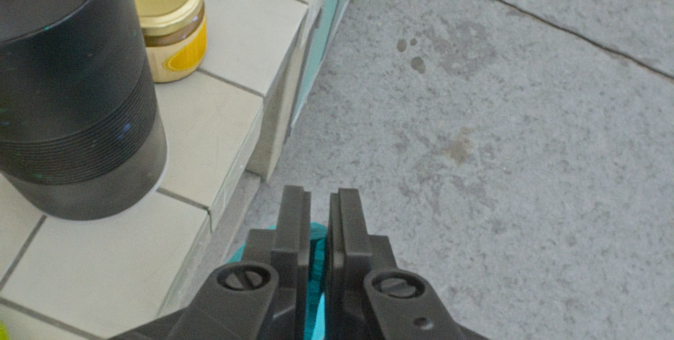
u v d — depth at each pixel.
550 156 1.434
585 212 1.382
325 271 0.132
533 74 1.539
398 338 0.078
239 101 0.413
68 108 0.231
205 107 0.406
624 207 1.408
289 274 0.099
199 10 0.363
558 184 1.402
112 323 0.334
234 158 0.395
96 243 0.352
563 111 1.503
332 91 1.400
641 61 1.635
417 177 1.339
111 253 0.351
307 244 0.103
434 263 1.254
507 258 1.292
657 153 1.500
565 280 1.294
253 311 0.082
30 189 0.304
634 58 1.637
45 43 0.192
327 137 1.342
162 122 0.359
